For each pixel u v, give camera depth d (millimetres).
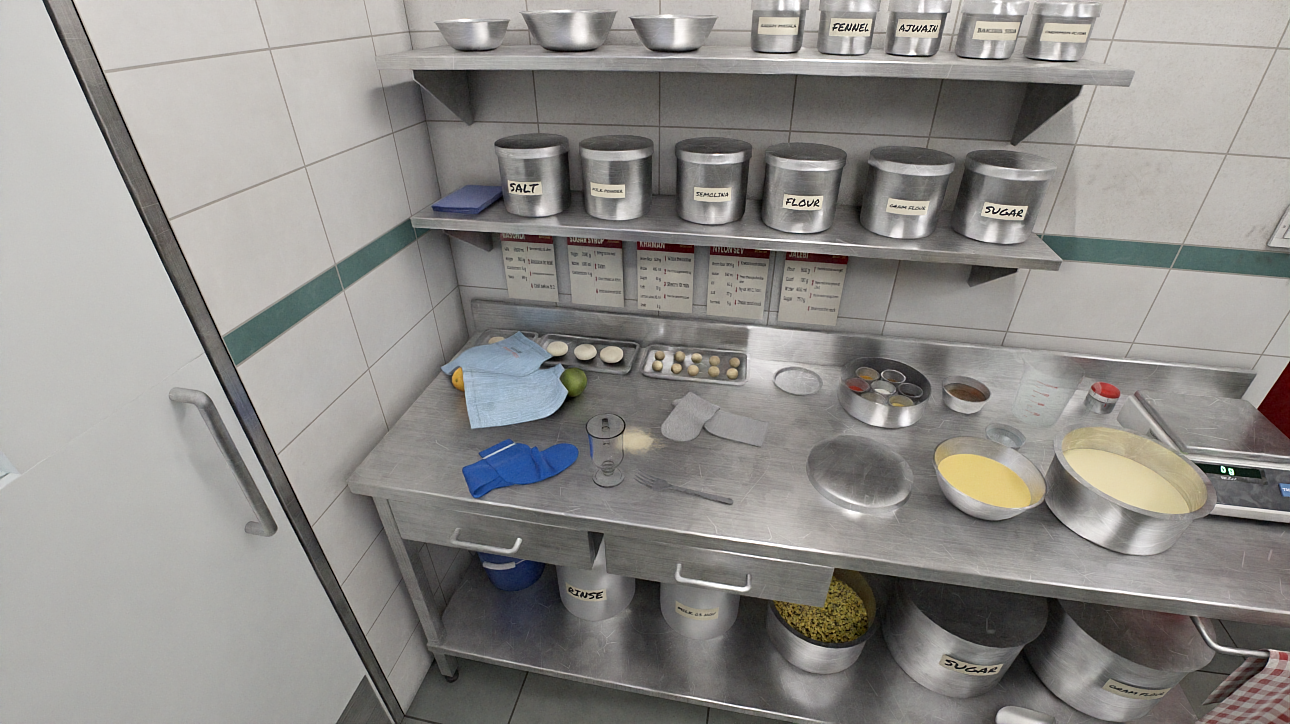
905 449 1279
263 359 1017
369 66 1209
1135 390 1431
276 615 1108
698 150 1160
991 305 1411
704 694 1469
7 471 672
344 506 1275
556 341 1673
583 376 1427
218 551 964
